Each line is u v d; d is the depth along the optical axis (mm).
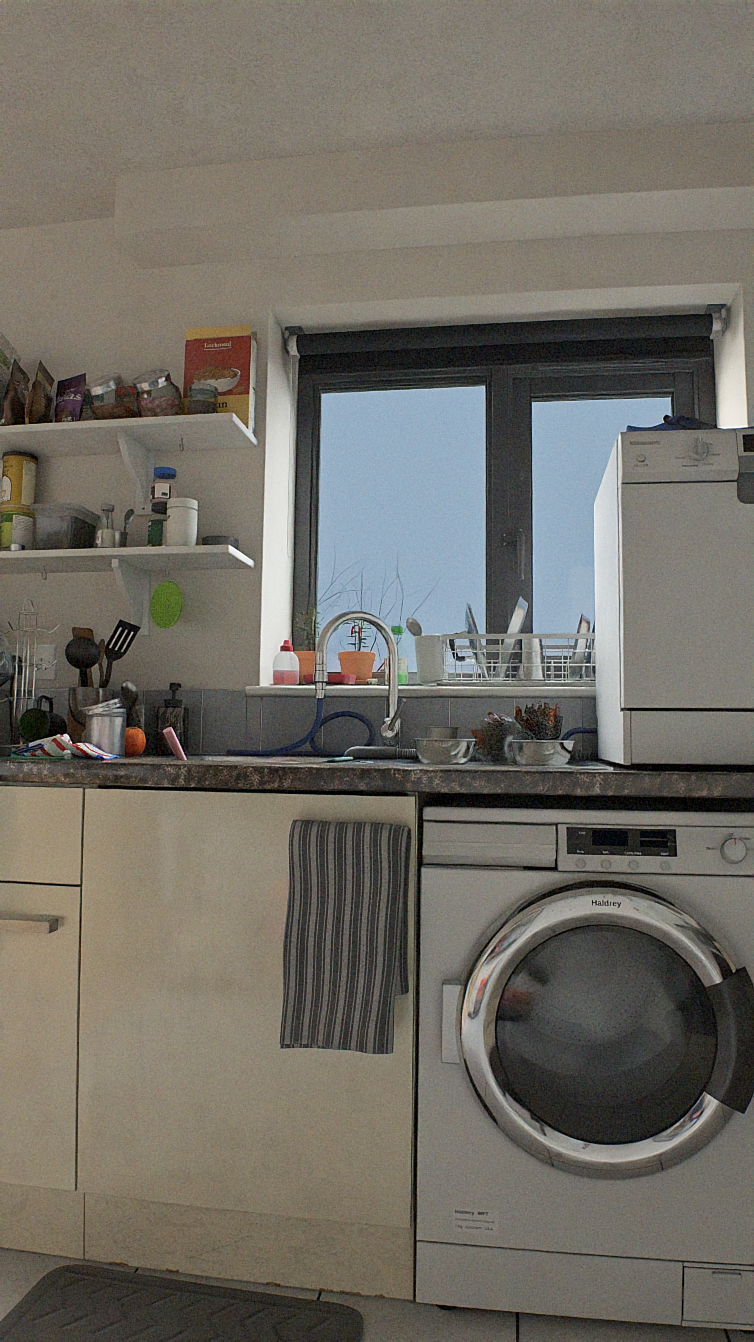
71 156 2043
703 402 2318
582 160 1940
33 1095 1518
